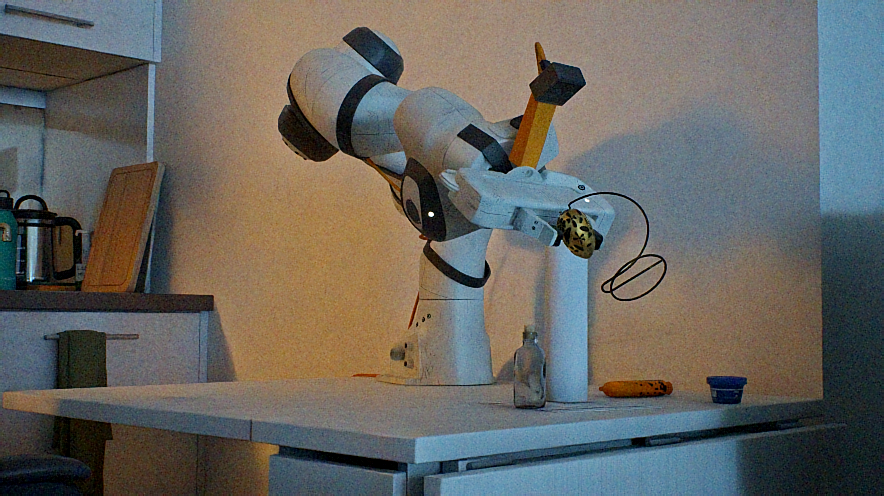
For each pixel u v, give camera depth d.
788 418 1.565
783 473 1.483
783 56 1.747
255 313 2.663
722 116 1.817
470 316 1.920
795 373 1.709
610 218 1.279
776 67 1.755
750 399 1.610
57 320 2.521
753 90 1.781
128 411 1.436
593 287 1.980
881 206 1.840
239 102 2.748
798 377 1.706
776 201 1.744
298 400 1.537
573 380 1.509
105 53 2.902
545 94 1.219
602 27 1.993
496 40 2.168
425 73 2.300
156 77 3.018
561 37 2.056
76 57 2.951
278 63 2.646
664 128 1.893
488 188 1.179
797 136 1.725
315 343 2.504
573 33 2.037
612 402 1.505
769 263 1.748
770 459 1.461
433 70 2.284
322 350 2.486
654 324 1.889
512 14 2.142
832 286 1.712
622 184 1.947
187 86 2.911
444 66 2.263
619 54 1.964
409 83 2.331
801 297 1.708
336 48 1.699
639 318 1.910
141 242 2.867
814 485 1.540
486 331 2.151
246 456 2.662
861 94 1.804
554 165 2.054
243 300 2.699
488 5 2.186
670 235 1.875
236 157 2.746
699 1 1.857
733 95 1.805
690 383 1.836
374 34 1.686
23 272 3.034
